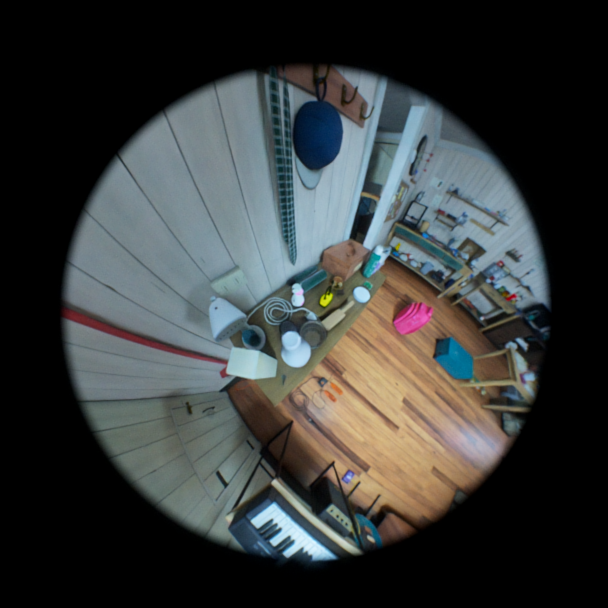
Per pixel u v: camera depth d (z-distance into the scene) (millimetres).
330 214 521
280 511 158
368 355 1179
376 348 1218
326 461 654
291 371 408
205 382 626
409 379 1005
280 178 233
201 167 129
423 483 411
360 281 664
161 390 351
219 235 265
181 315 303
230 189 201
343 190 448
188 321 336
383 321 1405
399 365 1098
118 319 144
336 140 171
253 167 193
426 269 1671
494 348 1049
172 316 277
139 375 237
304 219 441
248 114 97
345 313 543
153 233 140
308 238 544
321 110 113
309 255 648
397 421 793
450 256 1174
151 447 179
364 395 963
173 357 345
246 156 164
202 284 312
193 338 391
